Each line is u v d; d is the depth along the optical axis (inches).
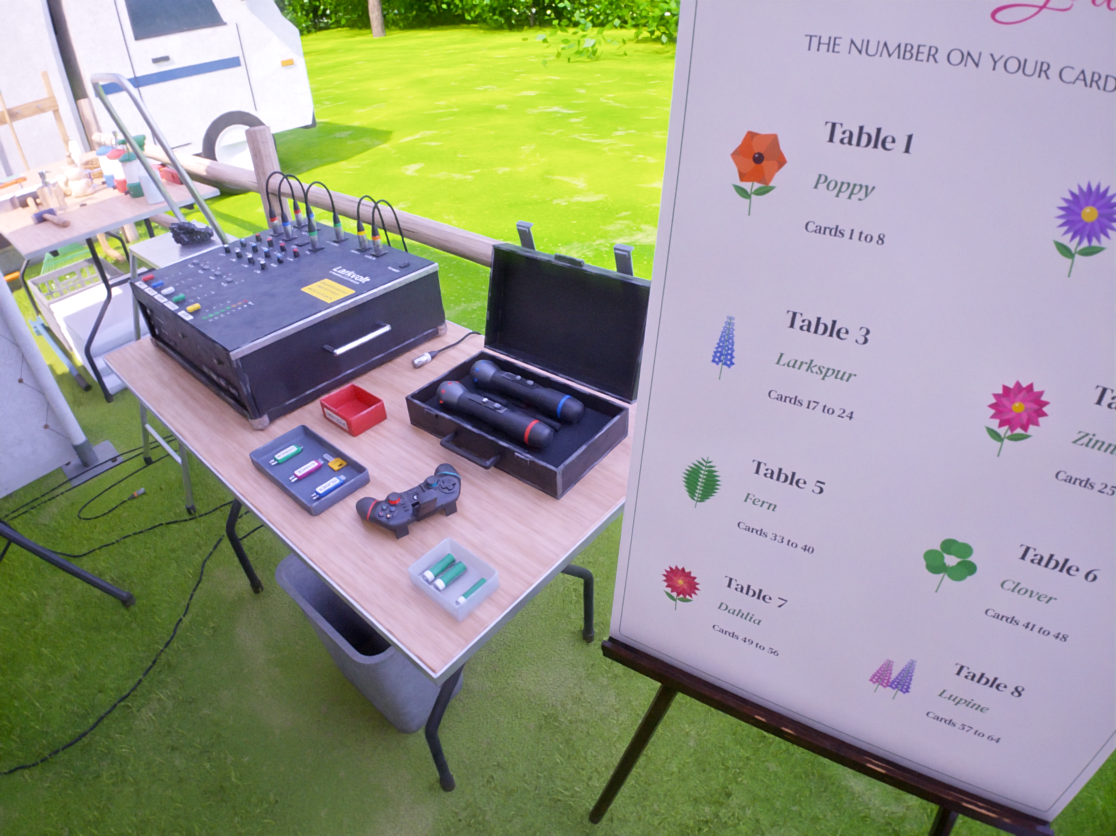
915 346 20.93
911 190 19.07
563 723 55.75
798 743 30.10
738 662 31.01
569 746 53.99
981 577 22.79
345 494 38.20
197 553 73.67
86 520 78.59
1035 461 20.20
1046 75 15.81
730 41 19.99
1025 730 24.13
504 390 43.69
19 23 134.87
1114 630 20.66
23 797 48.84
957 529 22.61
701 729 54.68
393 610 31.53
